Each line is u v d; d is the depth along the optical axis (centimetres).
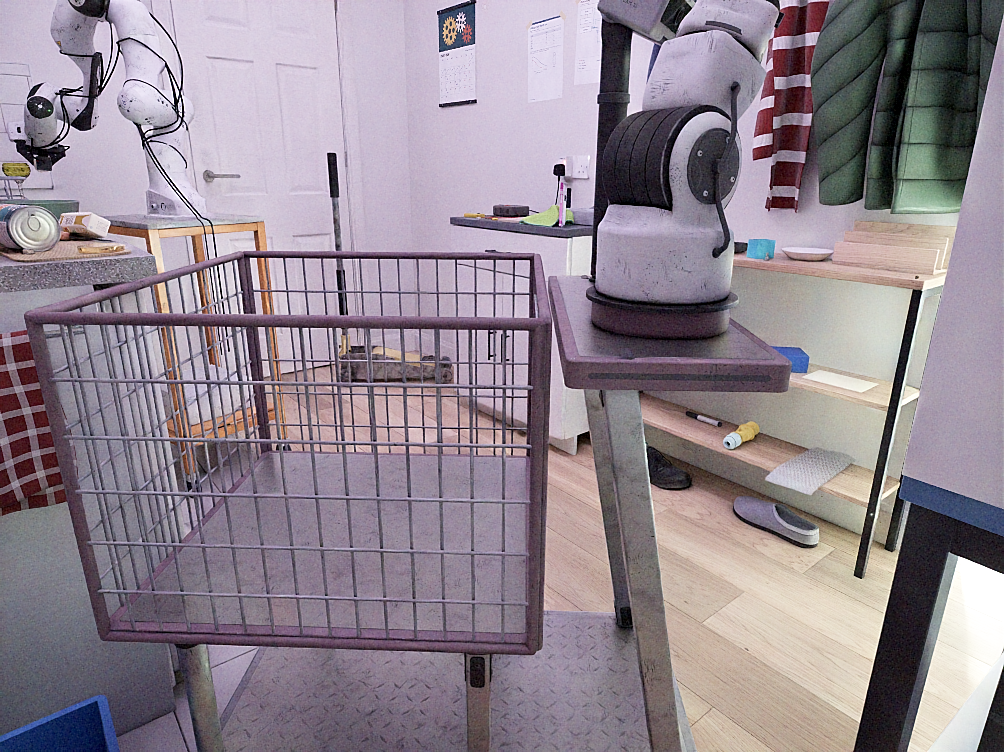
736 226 202.0
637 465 64.7
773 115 174.1
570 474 224.3
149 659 120.2
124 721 120.1
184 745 118.4
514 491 106.2
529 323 60.2
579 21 236.0
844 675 135.3
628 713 107.2
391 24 322.3
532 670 116.4
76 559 108.0
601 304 70.4
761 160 191.5
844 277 155.7
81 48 195.8
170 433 207.5
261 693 111.1
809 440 196.3
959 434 66.1
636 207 68.4
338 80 312.7
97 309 101.0
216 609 77.5
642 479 65.1
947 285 64.5
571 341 67.6
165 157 195.9
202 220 191.8
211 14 272.3
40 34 238.9
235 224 200.5
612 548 121.7
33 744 83.7
